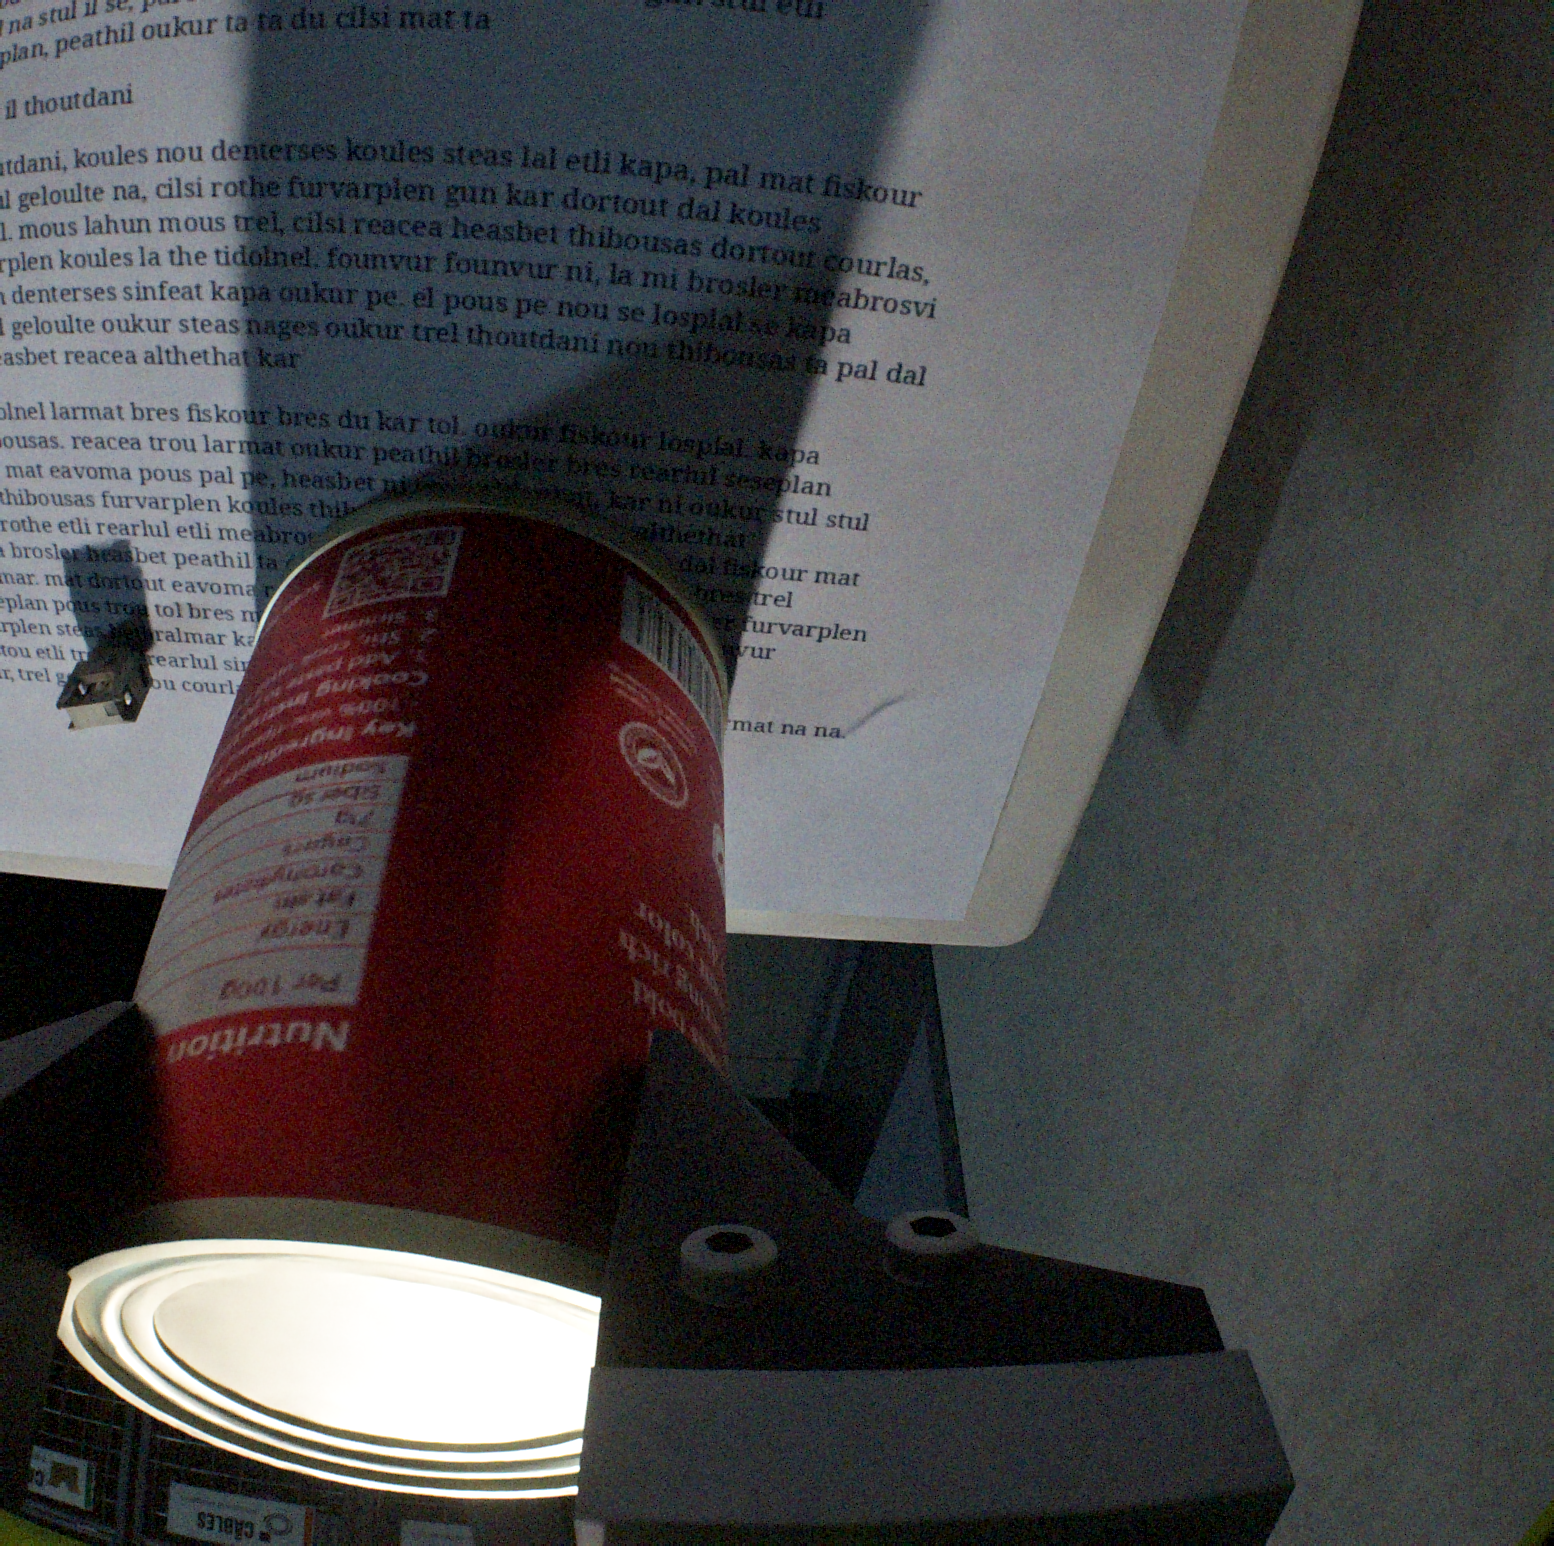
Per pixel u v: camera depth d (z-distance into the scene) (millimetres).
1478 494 172
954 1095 421
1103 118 153
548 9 141
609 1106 125
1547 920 152
